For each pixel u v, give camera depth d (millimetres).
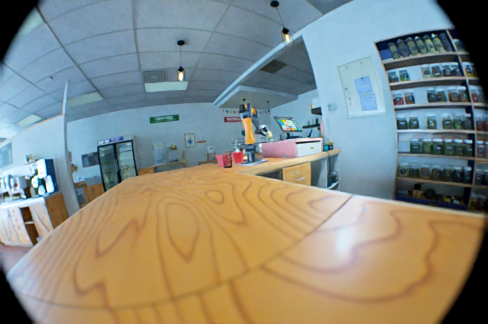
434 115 448
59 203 1249
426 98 528
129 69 2042
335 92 1566
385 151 1132
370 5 557
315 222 224
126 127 4064
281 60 2636
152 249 192
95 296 72
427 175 584
